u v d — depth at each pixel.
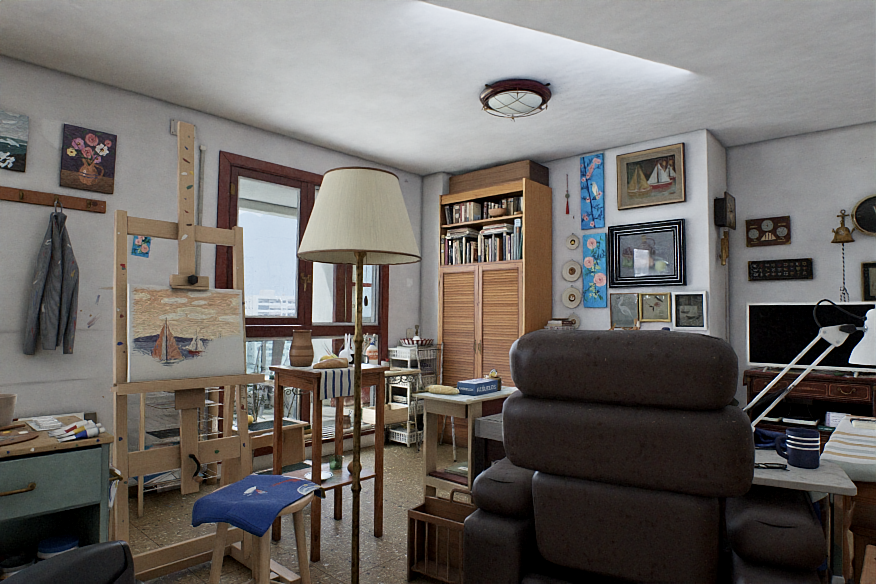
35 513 1.310
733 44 2.538
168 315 2.077
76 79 2.947
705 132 3.691
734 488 1.139
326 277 6.608
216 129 3.564
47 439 1.381
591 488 1.308
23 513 1.278
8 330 2.695
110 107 3.078
